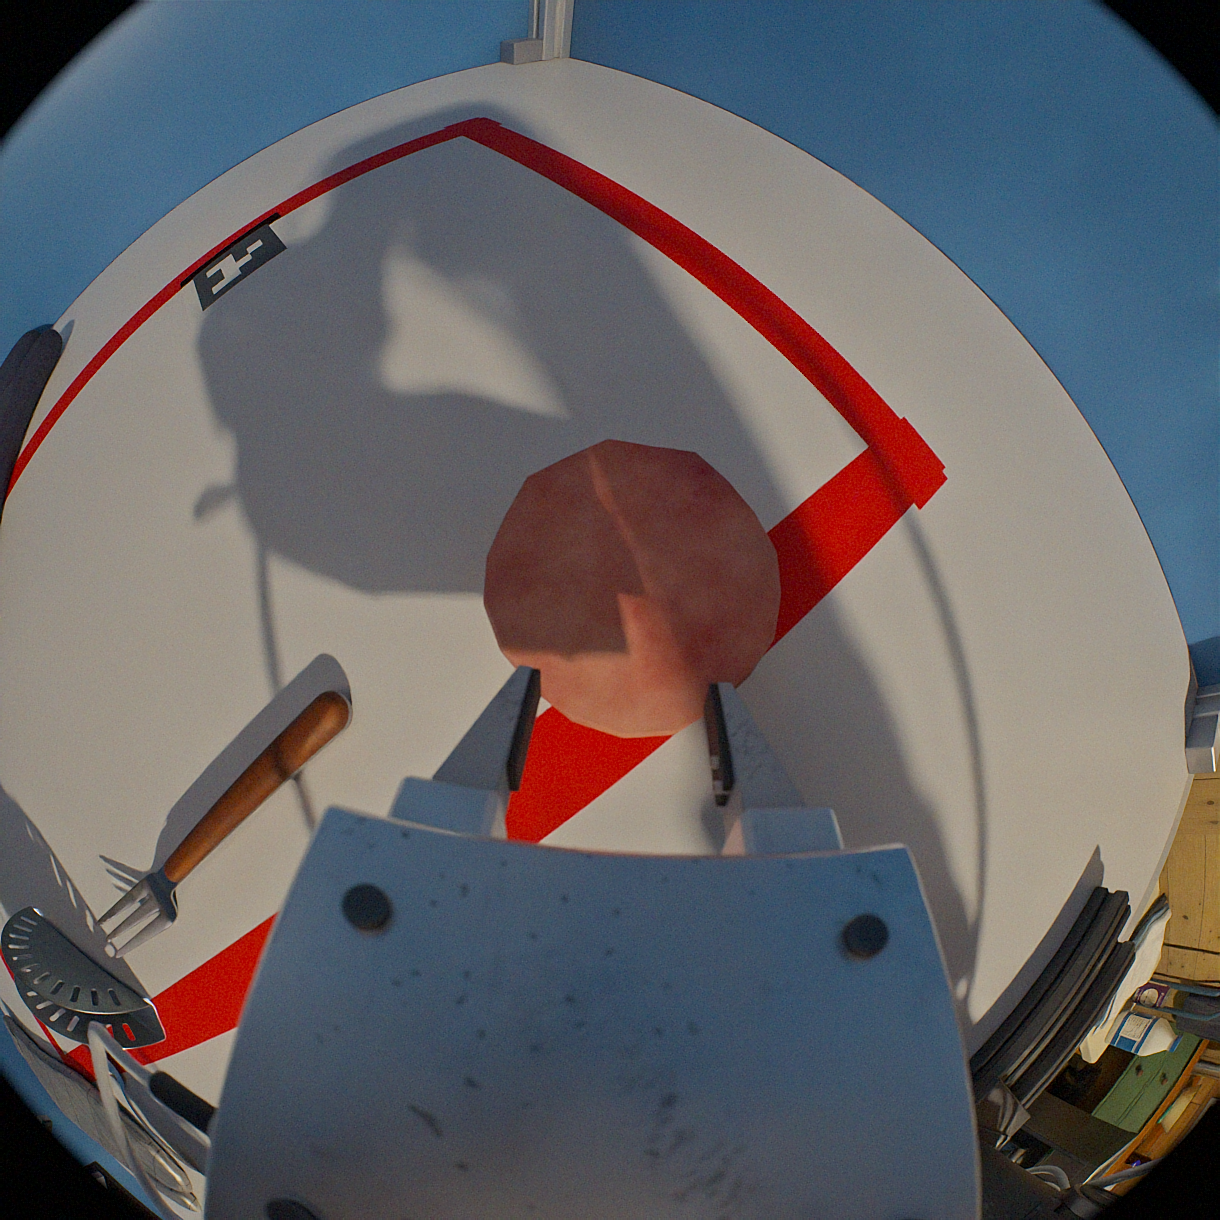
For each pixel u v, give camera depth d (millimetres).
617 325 192
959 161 177
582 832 147
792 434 188
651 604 148
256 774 124
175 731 134
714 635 148
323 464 165
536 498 151
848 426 193
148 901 109
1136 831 167
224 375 170
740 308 202
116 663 134
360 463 166
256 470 161
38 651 124
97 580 140
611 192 219
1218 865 283
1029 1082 100
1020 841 160
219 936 117
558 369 183
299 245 193
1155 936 351
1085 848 162
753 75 228
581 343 187
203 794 131
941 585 181
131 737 129
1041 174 130
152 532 149
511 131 236
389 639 154
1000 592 185
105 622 137
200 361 170
